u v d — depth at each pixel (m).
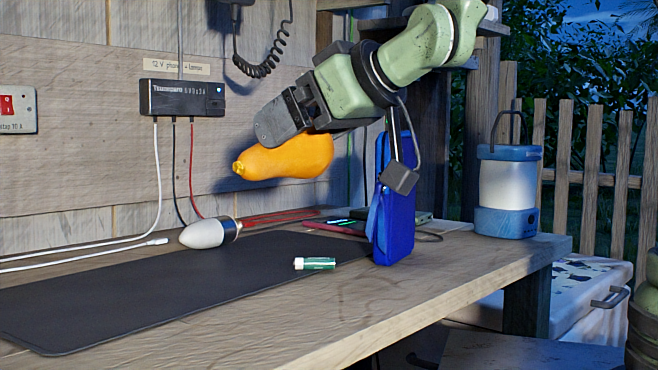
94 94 0.921
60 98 0.881
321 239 0.973
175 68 1.030
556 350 0.757
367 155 1.528
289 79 1.251
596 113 1.728
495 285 0.809
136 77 0.975
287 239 0.968
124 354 0.504
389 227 0.802
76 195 0.912
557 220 1.820
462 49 0.524
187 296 0.657
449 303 0.708
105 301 0.635
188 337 0.545
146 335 0.549
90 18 0.931
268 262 0.815
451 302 0.712
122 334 0.541
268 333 0.559
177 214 1.088
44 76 0.860
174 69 1.029
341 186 1.455
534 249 0.938
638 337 0.517
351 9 1.402
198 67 1.068
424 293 0.694
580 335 1.247
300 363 0.505
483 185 1.038
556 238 1.029
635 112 8.848
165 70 1.015
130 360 0.492
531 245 0.968
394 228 0.809
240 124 1.156
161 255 0.846
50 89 0.868
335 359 0.543
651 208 1.661
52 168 0.880
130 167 0.979
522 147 0.992
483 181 1.038
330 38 1.323
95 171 0.932
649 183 1.659
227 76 1.122
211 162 1.109
